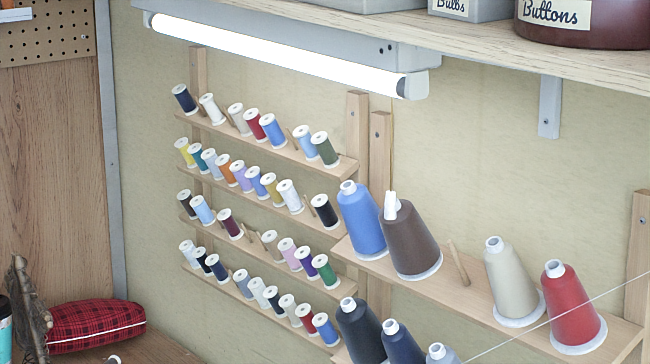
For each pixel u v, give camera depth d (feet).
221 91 6.213
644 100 3.926
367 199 4.831
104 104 7.230
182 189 6.799
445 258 4.761
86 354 6.870
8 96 6.824
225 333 6.708
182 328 7.155
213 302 6.755
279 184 5.523
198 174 6.242
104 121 7.260
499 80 4.475
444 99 4.757
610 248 4.178
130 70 7.053
